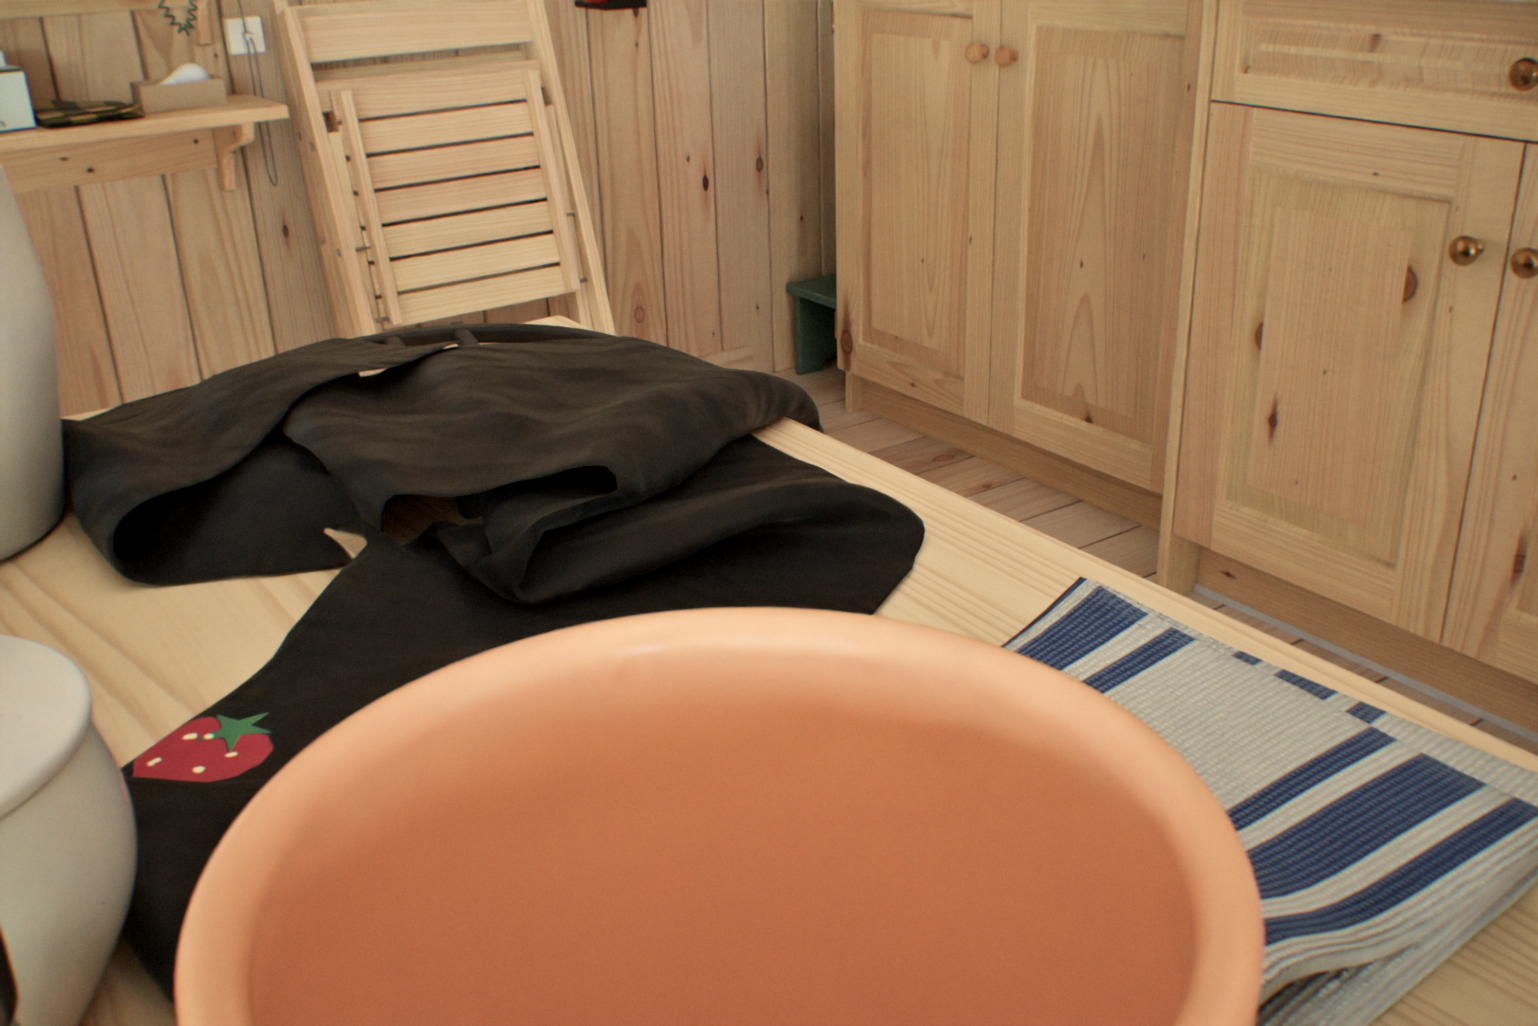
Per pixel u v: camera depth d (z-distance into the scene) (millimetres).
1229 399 2026
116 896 275
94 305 2415
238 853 173
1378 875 295
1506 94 1616
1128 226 2265
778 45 3008
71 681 281
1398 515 1861
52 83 2281
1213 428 2058
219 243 2498
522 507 468
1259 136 1878
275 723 388
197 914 163
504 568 431
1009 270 2501
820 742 227
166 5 2322
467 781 213
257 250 2538
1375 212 1778
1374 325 1814
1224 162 1932
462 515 512
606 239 2920
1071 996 208
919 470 2720
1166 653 376
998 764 212
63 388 2428
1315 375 1901
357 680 402
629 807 230
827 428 2934
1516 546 1734
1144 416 2342
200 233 2476
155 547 491
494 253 2574
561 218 2606
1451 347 1737
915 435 2885
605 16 2772
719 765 231
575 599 448
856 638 220
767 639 223
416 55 2591
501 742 216
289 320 2608
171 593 467
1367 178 1770
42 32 2253
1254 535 2047
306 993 185
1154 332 2283
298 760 190
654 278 3012
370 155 2516
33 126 2142
